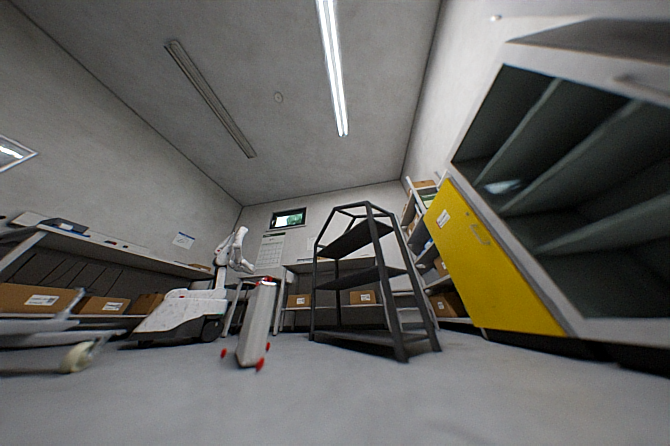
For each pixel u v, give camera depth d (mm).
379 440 246
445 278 1468
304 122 2414
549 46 491
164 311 1253
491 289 857
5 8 1350
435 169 2040
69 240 1241
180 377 547
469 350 769
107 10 1459
